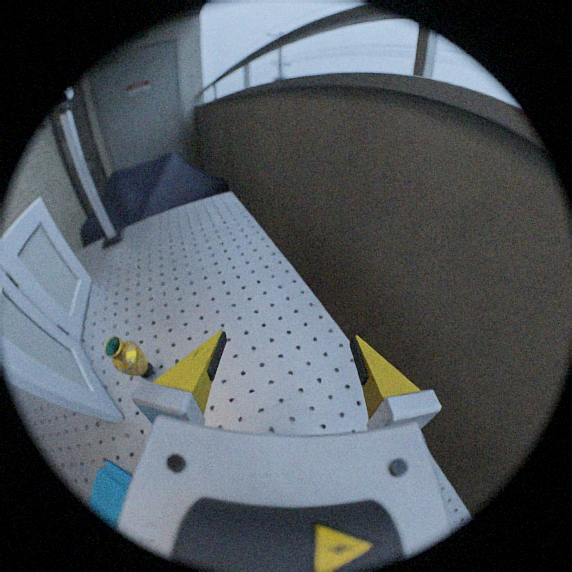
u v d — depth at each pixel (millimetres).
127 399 192
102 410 144
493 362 181
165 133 1912
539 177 76
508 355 158
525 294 129
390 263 337
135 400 62
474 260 189
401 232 291
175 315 280
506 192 120
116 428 164
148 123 1690
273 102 447
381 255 351
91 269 341
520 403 131
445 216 209
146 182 862
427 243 252
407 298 323
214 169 1736
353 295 477
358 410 205
